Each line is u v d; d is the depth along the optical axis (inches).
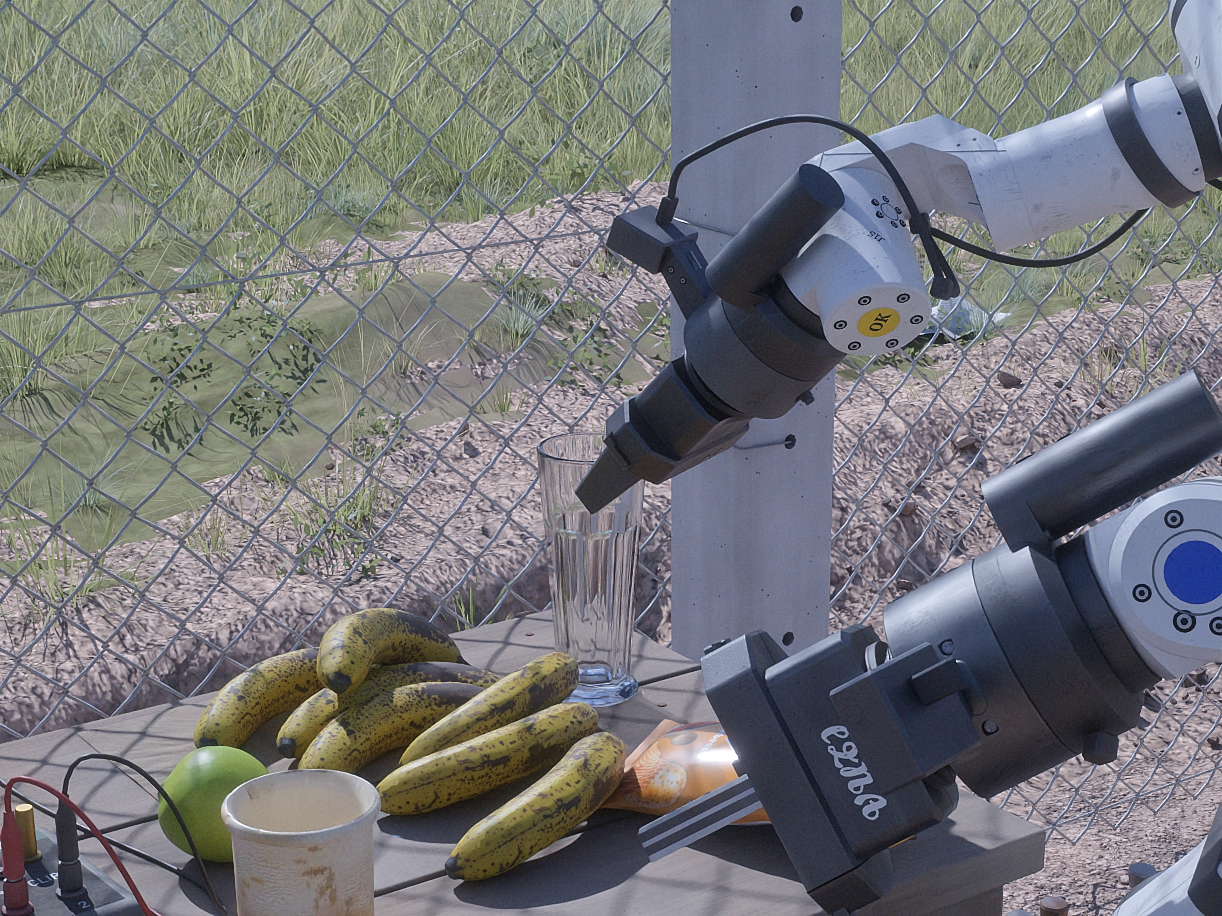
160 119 329.02
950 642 33.53
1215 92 48.80
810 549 81.79
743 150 76.04
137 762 56.35
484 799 54.22
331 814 47.03
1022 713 33.09
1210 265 222.15
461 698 57.27
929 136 51.95
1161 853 104.91
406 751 54.57
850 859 34.52
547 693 56.35
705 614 82.37
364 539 76.09
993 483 34.38
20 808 46.11
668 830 36.15
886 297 50.43
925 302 50.77
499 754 53.21
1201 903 45.57
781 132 76.42
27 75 65.45
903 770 30.55
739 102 75.60
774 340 52.67
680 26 77.43
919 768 30.38
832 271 50.92
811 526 81.55
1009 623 33.08
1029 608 33.00
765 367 53.18
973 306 205.93
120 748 57.20
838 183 52.12
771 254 51.40
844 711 30.98
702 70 76.85
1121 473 33.49
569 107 349.97
